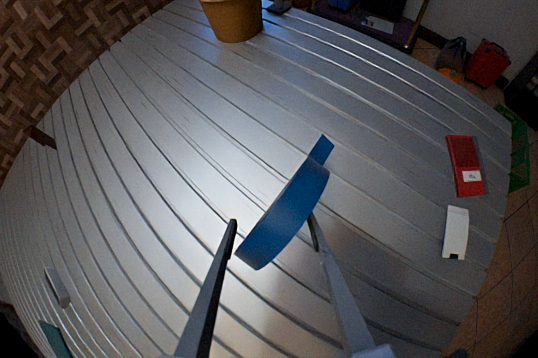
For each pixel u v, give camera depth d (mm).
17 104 361
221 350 179
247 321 209
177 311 214
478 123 338
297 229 97
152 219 300
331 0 1684
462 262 206
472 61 1340
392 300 203
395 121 365
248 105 413
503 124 325
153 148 376
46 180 342
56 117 464
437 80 411
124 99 477
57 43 435
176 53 533
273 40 518
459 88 393
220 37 520
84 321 163
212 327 54
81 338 131
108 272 240
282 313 217
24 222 267
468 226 233
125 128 410
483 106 359
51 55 432
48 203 306
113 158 370
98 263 253
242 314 216
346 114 384
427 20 1642
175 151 370
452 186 282
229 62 487
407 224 274
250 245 100
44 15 346
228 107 414
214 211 308
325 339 188
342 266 255
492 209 239
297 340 188
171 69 498
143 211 308
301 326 202
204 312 55
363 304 209
